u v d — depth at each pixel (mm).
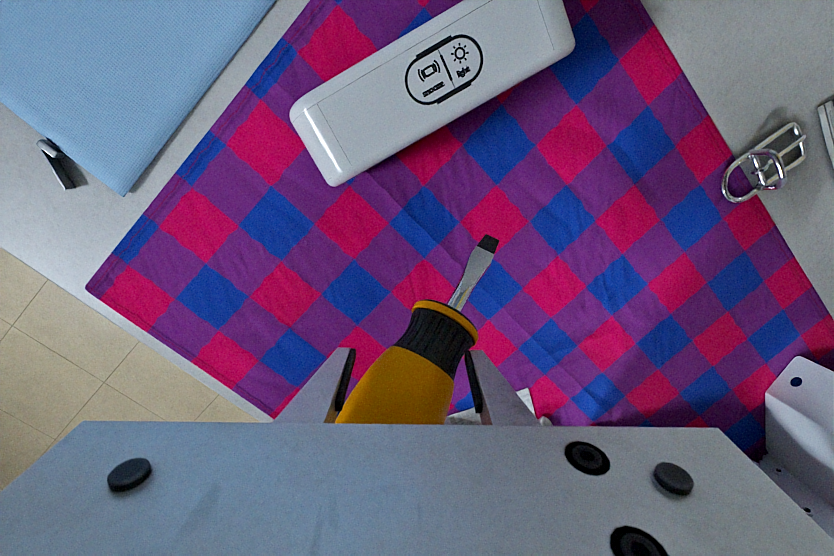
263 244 281
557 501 64
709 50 268
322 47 245
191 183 264
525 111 269
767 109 285
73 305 1168
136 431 76
